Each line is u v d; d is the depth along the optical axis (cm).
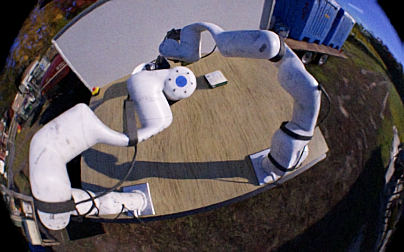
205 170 69.7
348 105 184.0
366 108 182.0
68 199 11.1
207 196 64.1
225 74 98.1
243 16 80.6
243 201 129.2
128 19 59.1
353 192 111.8
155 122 25.3
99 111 88.7
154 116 25.0
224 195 64.1
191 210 61.4
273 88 92.3
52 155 10.1
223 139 76.6
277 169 40.1
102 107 90.2
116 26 59.4
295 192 128.7
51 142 10.4
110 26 56.7
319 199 119.6
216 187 65.9
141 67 88.4
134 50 85.2
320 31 143.5
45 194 6.6
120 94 94.4
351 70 257.1
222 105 86.0
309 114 28.7
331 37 157.6
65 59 52.6
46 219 6.1
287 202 125.0
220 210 126.5
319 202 118.5
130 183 66.5
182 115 83.6
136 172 69.3
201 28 33.8
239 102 86.8
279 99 88.0
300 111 30.4
